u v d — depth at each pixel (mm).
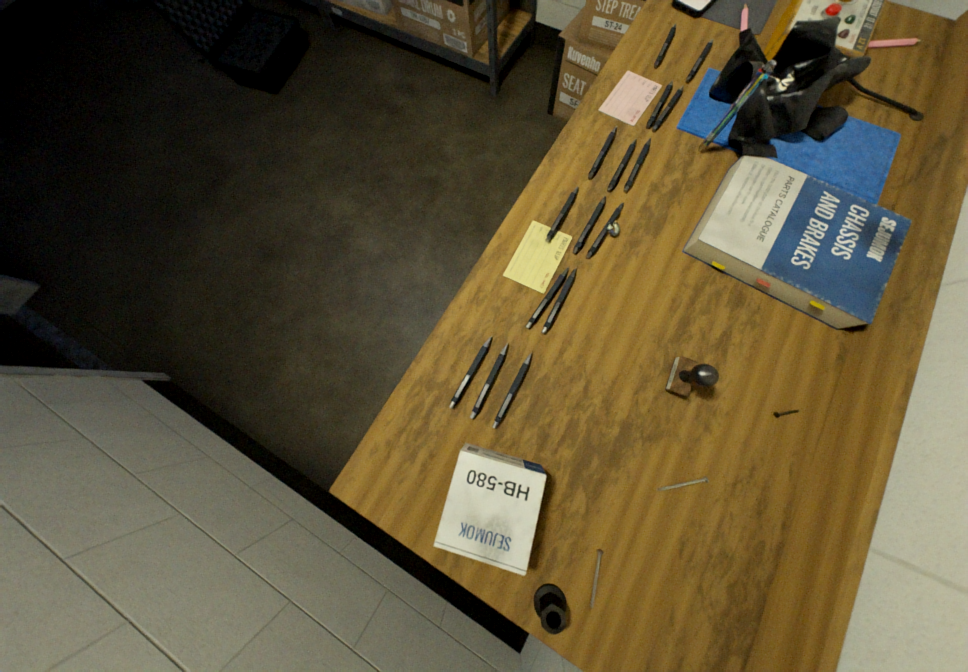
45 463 676
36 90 1668
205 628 557
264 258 1359
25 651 426
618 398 428
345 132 1517
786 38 472
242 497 882
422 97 1555
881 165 499
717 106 541
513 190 1399
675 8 609
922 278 390
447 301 1277
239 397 1209
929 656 256
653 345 445
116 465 763
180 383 1232
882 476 331
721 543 381
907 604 281
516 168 1428
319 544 873
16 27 1744
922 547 291
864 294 409
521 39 1484
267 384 1218
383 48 1649
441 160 1454
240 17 1554
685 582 372
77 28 1779
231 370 1238
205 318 1298
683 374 406
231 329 1282
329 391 1202
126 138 1560
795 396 420
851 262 421
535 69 1573
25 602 469
